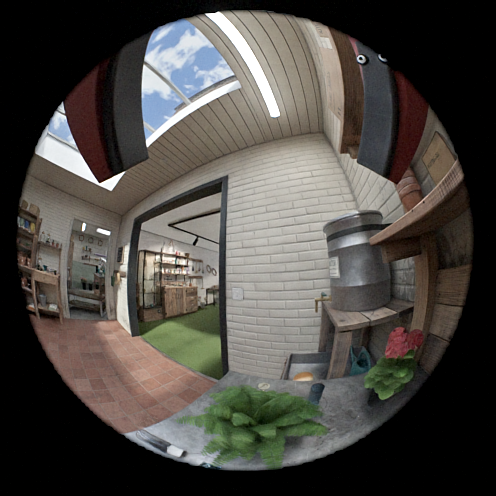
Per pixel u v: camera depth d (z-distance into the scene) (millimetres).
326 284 777
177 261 4257
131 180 1555
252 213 1102
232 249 1108
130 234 2079
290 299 852
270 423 77
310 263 849
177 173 1636
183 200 1607
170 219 2659
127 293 1762
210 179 1403
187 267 4441
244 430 59
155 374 876
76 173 879
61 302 758
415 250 174
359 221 413
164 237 3873
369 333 516
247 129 1079
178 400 588
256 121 985
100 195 1643
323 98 592
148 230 3250
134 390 472
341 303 429
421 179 146
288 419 73
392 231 172
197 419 78
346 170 812
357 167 617
